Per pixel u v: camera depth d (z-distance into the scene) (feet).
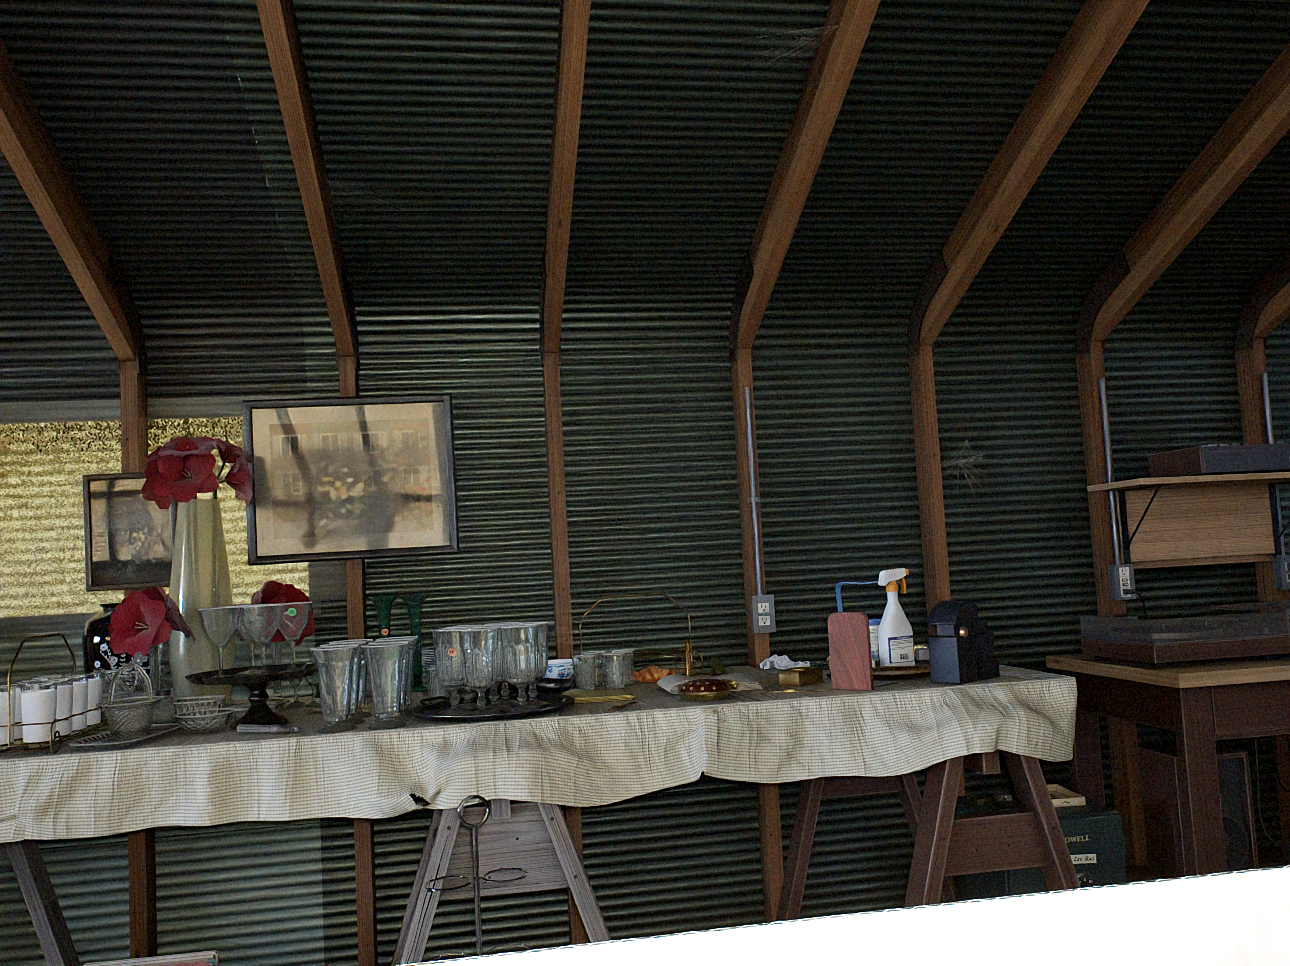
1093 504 11.546
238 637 10.125
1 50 7.222
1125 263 10.774
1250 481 10.919
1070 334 11.736
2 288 9.527
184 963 8.410
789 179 8.869
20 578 9.843
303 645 10.212
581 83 7.543
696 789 10.684
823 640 11.051
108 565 9.667
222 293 9.917
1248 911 0.918
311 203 8.308
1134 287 10.682
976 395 11.540
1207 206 9.601
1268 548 11.534
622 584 10.758
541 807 7.012
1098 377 11.467
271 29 6.865
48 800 6.718
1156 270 10.416
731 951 0.850
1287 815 11.581
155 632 8.488
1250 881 0.924
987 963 0.877
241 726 7.357
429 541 10.141
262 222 9.157
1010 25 8.107
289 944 9.968
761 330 11.123
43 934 8.893
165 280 9.670
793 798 10.853
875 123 8.899
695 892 10.610
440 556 10.473
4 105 7.233
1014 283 11.224
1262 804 11.681
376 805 6.922
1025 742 7.526
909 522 11.293
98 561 9.656
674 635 10.784
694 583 10.862
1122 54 8.487
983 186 9.632
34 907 8.899
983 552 11.421
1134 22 7.608
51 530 9.923
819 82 8.037
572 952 0.831
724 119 8.672
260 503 9.923
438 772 6.937
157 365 10.177
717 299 10.827
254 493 9.896
